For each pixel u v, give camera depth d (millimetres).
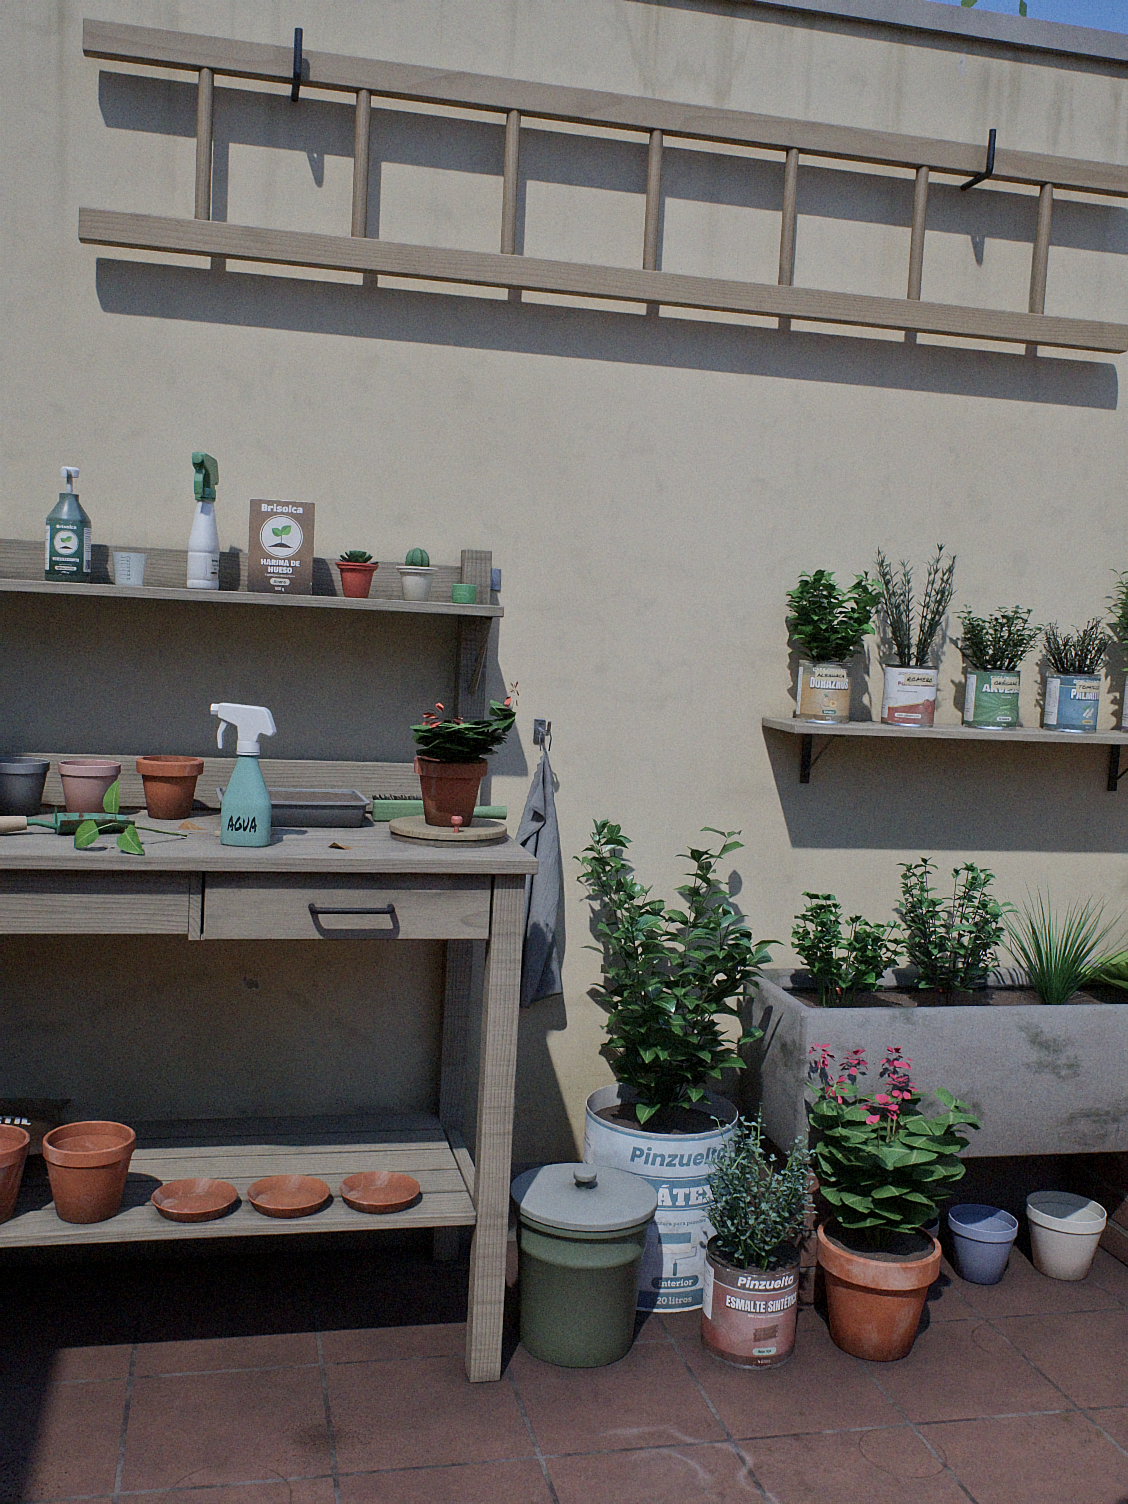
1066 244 2844
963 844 2931
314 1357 2325
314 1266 2644
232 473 2525
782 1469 2084
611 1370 2334
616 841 2557
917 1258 2409
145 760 2366
